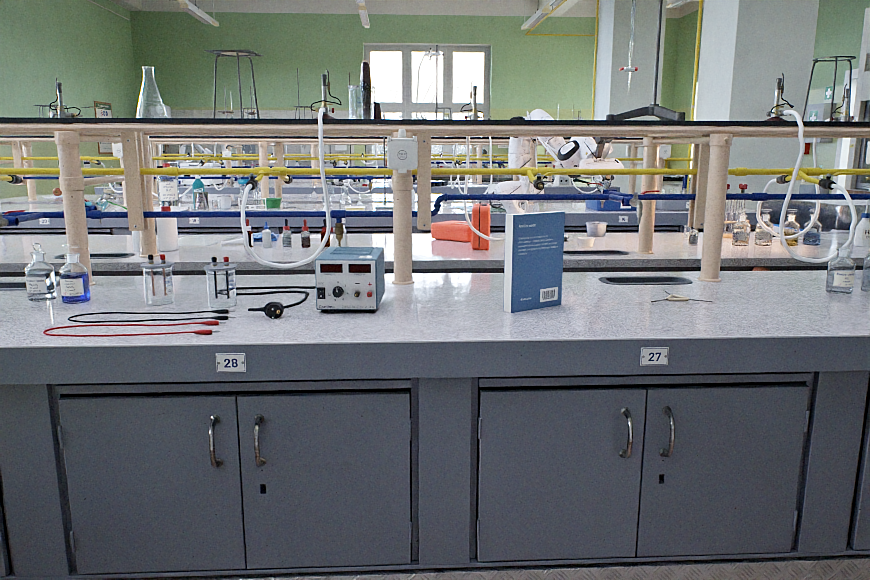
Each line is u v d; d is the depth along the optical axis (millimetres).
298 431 1512
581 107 12839
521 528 1590
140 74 12286
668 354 1499
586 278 2171
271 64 12377
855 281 2132
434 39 12450
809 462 1599
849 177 6660
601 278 2155
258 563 1570
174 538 1546
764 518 1621
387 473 1544
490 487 1565
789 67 5118
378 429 1522
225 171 2271
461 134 2578
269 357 1449
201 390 1481
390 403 1511
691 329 1559
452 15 12386
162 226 2701
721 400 1555
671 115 2275
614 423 1551
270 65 12380
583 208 4737
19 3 8519
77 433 1485
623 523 1603
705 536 1622
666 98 12894
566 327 1574
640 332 1532
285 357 1451
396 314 1694
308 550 1571
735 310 1744
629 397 1541
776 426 1575
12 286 2069
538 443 1550
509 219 1675
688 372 1510
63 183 1957
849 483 1615
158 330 1540
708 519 1613
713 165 2067
